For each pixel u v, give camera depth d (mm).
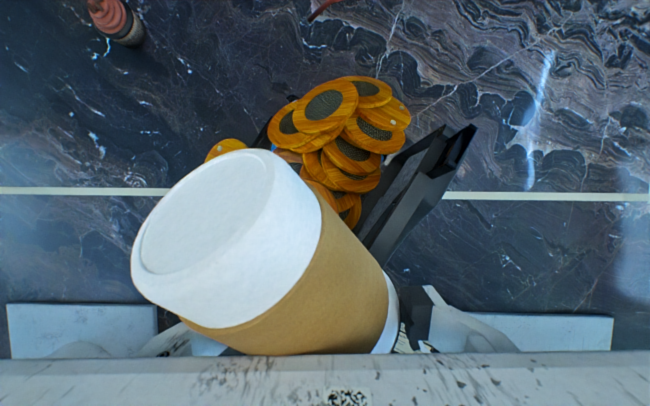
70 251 441
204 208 54
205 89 412
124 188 429
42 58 413
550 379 55
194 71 410
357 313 73
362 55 402
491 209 419
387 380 55
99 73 413
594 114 403
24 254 444
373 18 397
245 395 52
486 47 397
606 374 56
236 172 59
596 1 388
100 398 51
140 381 55
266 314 50
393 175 379
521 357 62
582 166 410
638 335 433
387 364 59
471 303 434
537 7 391
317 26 400
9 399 51
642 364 59
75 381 55
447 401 51
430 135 225
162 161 424
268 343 58
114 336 441
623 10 388
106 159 426
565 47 395
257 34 403
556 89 401
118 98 416
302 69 406
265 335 54
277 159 57
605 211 416
